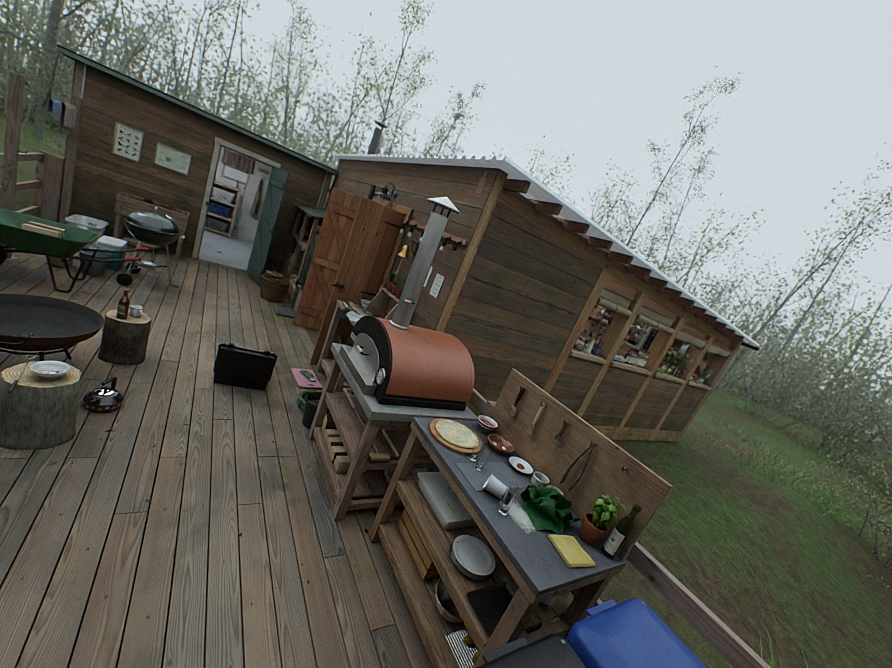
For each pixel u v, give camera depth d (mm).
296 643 1676
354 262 4099
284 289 5982
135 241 5948
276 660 1589
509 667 1039
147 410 2676
